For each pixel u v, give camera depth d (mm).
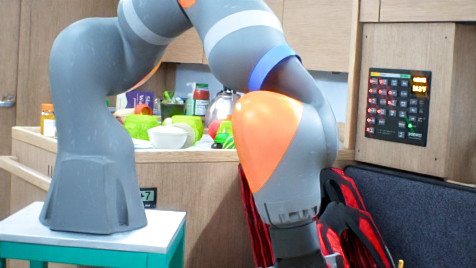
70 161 1633
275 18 1334
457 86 2115
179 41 3814
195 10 1348
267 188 1212
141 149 2069
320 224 1857
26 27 3857
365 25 2391
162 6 1516
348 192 2056
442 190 2048
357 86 2413
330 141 1219
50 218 1712
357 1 2381
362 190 2299
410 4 2204
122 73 1699
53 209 1718
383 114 2313
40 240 1594
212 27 1319
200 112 3601
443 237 2020
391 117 2291
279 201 1210
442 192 2045
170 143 2156
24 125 3903
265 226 1987
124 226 1694
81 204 1639
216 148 2385
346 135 2422
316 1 2923
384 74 2316
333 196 1959
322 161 1229
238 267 2247
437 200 2052
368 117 2375
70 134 1686
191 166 2134
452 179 2141
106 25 1691
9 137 3877
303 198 1213
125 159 1722
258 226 2022
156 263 1590
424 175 2315
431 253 2051
